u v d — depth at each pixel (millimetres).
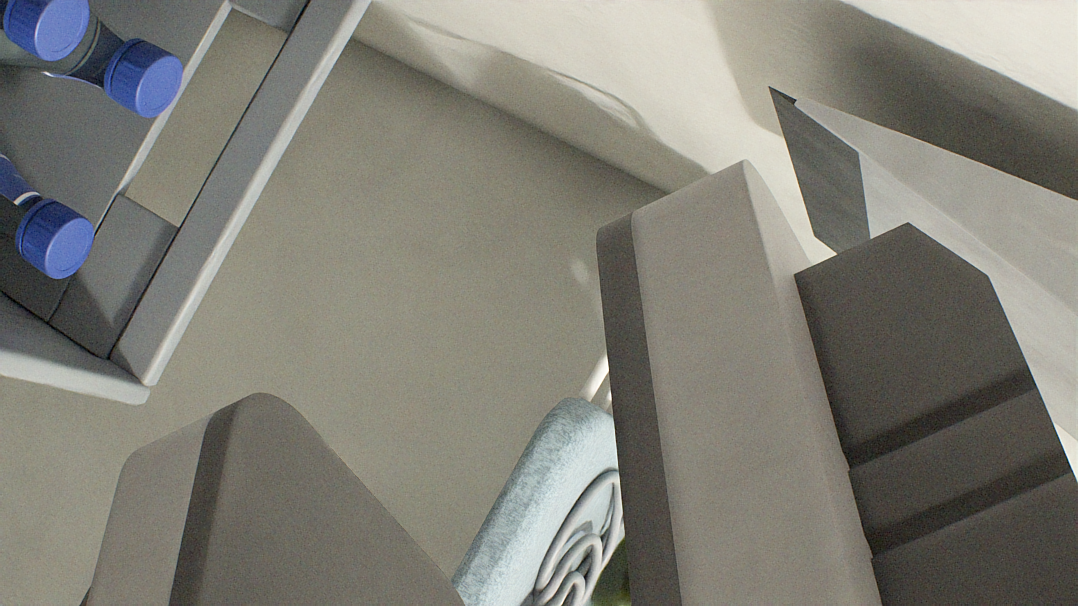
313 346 1253
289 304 1266
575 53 889
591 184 1221
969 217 510
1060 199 503
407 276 1244
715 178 58
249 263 1283
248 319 1273
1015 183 508
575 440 816
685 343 52
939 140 653
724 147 918
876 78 618
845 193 609
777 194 967
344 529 69
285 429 68
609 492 931
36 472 1296
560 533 857
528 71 1022
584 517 903
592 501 902
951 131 630
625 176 1216
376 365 1235
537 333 1207
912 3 512
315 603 63
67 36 600
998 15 477
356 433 1228
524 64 1006
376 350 1238
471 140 1255
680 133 949
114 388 669
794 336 51
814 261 1133
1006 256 504
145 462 65
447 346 1224
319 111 1296
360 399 1233
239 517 61
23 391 1316
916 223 559
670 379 51
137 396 691
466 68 1143
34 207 665
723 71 745
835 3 557
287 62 705
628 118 994
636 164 1150
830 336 54
